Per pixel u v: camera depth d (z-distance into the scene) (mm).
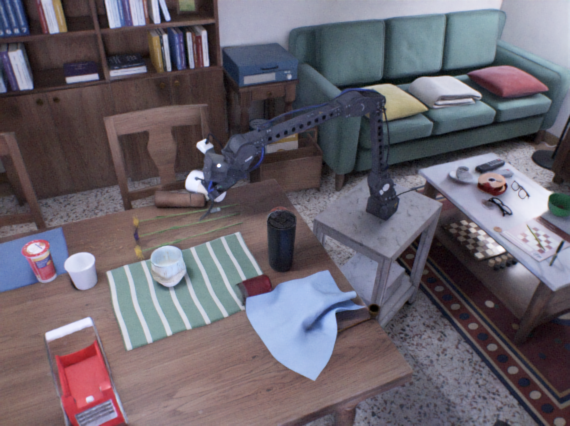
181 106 1872
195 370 1118
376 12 3354
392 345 1194
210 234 1508
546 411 1876
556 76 3264
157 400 1054
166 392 1071
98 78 2590
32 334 1181
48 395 1053
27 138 2570
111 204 2855
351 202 1927
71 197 2897
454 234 2476
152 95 2715
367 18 3353
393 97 2898
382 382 1110
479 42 3543
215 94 2871
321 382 1105
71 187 2844
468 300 2333
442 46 3448
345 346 1187
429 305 2306
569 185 3198
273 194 1691
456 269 2504
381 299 1822
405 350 2094
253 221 1567
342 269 2128
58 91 2494
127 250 1436
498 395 1932
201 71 2760
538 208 2207
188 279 1347
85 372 1095
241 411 1041
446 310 2278
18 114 2479
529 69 3438
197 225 1541
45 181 2756
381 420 1832
